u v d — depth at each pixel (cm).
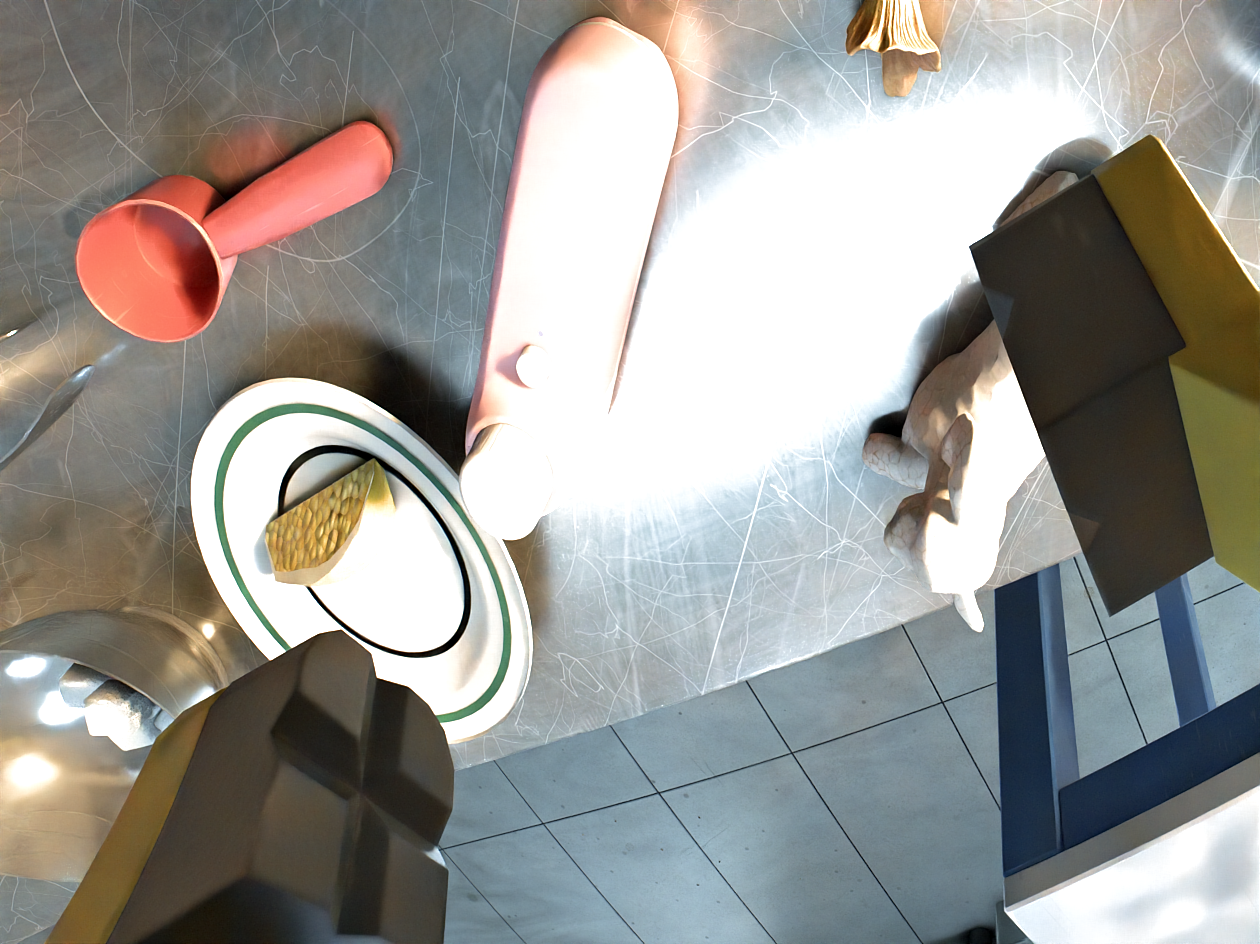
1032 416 5.3
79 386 27.8
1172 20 27.5
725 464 31.5
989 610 150.0
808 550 33.0
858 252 29.2
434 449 30.5
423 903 5.9
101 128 25.2
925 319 30.2
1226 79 28.2
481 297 28.6
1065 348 5.5
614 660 34.4
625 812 163.1
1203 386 5.1
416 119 26.3
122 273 24.7
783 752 158.9
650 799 162.0
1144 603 152.2
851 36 25.5
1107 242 6.0
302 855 5.1
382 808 6.1
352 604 32.0
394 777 6.2
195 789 5.2
